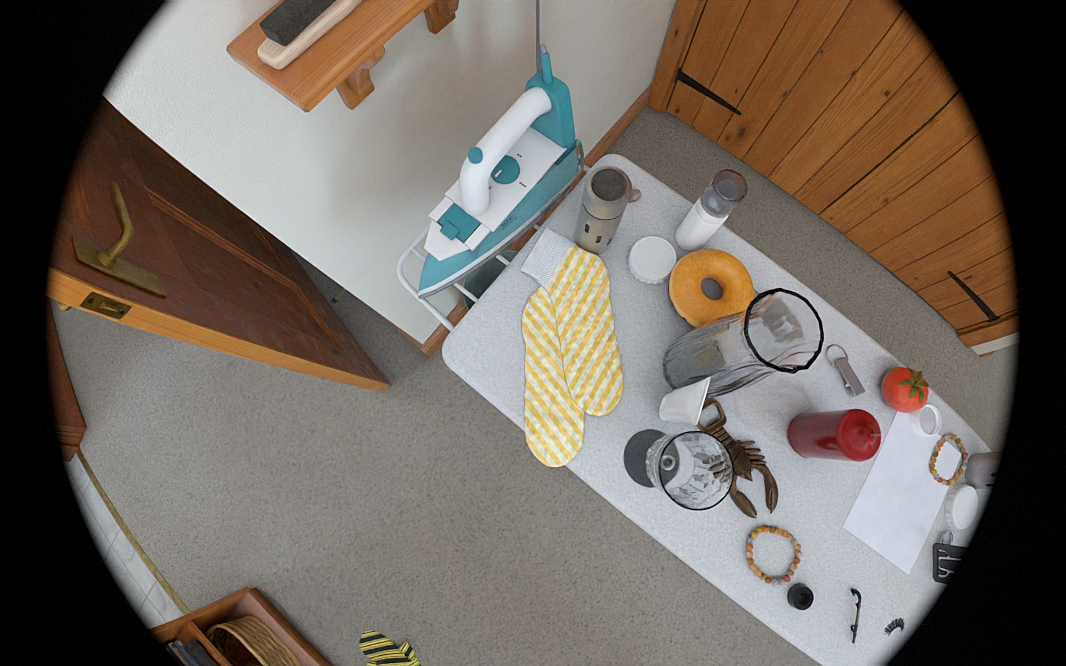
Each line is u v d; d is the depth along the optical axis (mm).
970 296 1235
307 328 1077
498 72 752
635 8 1022
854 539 461
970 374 1359
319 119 508
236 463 1342
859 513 467
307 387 1399
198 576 1253
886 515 465
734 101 1366
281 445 1355
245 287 878
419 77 602
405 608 1234
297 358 835
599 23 928
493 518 1294
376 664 1190
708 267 501
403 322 1110
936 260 1255
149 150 858
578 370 505
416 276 1006
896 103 986
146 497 1314
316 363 911
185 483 1326
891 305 1427
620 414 503
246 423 1373
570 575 1251
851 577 450
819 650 431
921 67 852
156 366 1425
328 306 1416
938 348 1386
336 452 1348
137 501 1310
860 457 389
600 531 1279
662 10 1170
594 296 526
